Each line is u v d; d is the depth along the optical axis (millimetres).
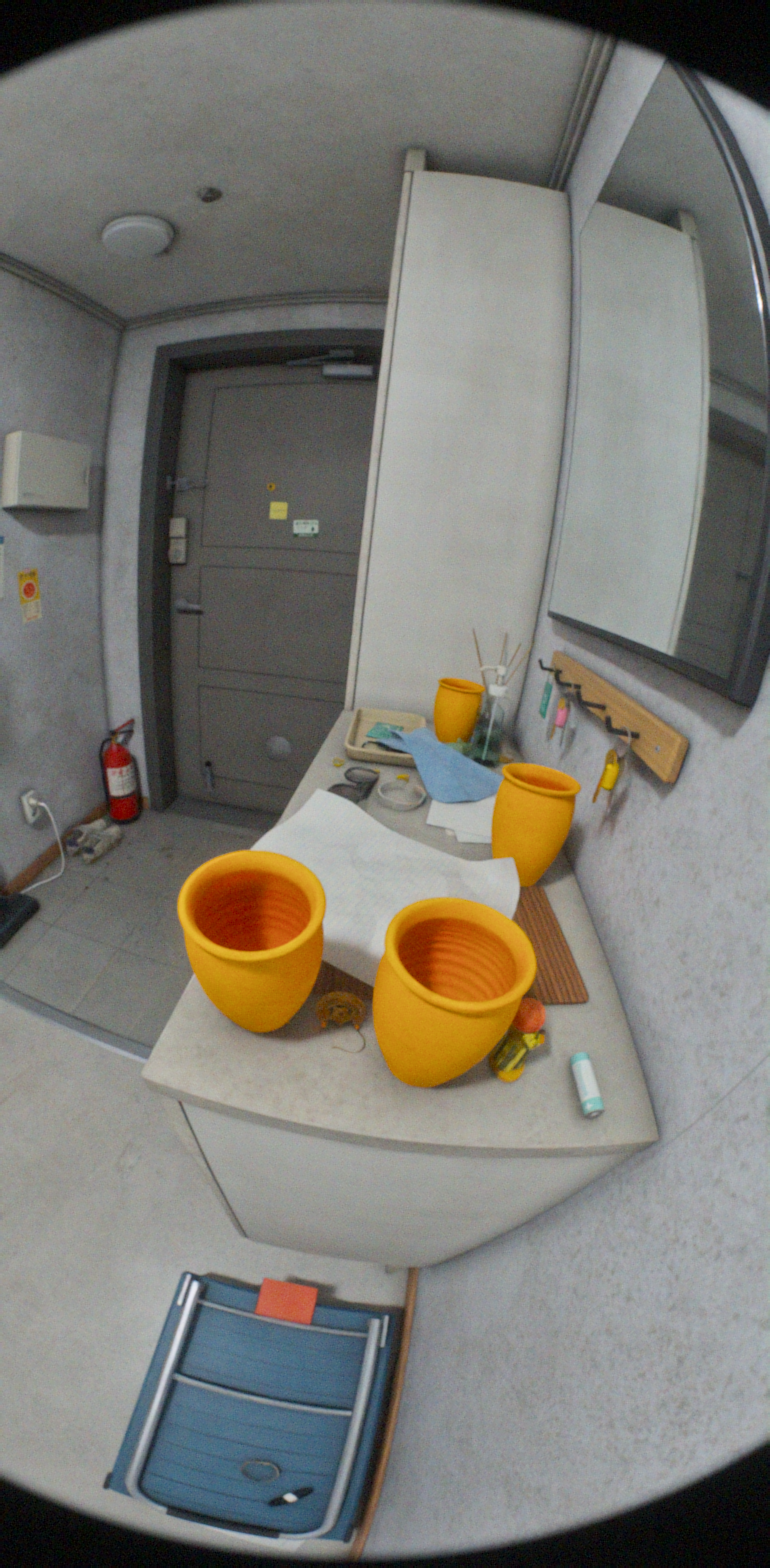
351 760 729
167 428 1454
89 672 1800
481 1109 247
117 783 1933
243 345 1239
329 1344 395
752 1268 80
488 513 756
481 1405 161
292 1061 273
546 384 624
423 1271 554
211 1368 315
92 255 680
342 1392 299
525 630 838
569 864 526
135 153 286
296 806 583
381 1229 376
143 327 1215
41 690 1520
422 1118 241
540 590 801
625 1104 241
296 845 504
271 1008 247
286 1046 284
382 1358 370
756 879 209
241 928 313
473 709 766
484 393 655
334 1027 303
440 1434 155
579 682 536
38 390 1004
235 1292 475
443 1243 398
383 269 927
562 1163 240
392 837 537
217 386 1447
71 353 1049
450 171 424
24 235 458
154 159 327
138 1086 958
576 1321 167
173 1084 243
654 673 373
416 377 660
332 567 1734
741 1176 130
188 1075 251
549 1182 261
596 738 501
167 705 2044
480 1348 249
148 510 1566
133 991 1233
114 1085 943
